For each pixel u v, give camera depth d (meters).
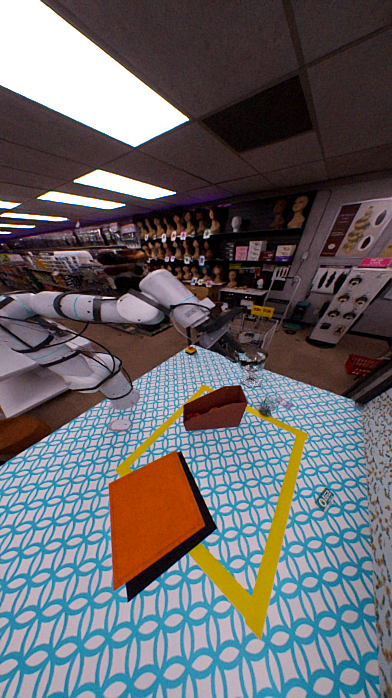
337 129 1.147
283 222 2.434
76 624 0.372
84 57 0.682
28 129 1.078
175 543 0.469
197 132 1.143
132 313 0.389
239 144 1.291
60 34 0.607
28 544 0.475
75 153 1.356
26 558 0.453
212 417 0.658
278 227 2.489
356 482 0.582
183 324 0.434
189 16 0.569
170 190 2.273
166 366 1.176
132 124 1.055
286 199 2.366
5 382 1.850
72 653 0.345
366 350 2.576
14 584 0.418
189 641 0.353
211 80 0.789
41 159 1.431
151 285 0.392
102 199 2.612
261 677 0.322
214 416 0.651
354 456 0.654
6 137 1.146
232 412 0.635
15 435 1.264
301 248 2.642
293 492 0.562
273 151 1.398
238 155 1.440
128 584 0.414
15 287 7.141
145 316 0.395
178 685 0.318
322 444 0.695
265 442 0.707
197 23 0.587
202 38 0.629
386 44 0.662
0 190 2.126
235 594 0.400
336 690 0.312
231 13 0.564
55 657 0.342
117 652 0.345
